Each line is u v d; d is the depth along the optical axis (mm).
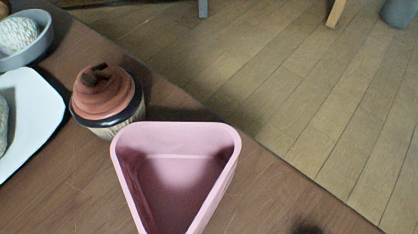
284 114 1129
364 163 978
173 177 190
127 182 145
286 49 1377
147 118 227
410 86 1206
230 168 141
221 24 1523
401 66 1292
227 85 1239
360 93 1185
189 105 233
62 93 248
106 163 203
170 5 1669
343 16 1561
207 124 159
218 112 1149
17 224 175
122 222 176
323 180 948
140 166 196
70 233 172
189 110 230
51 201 186
